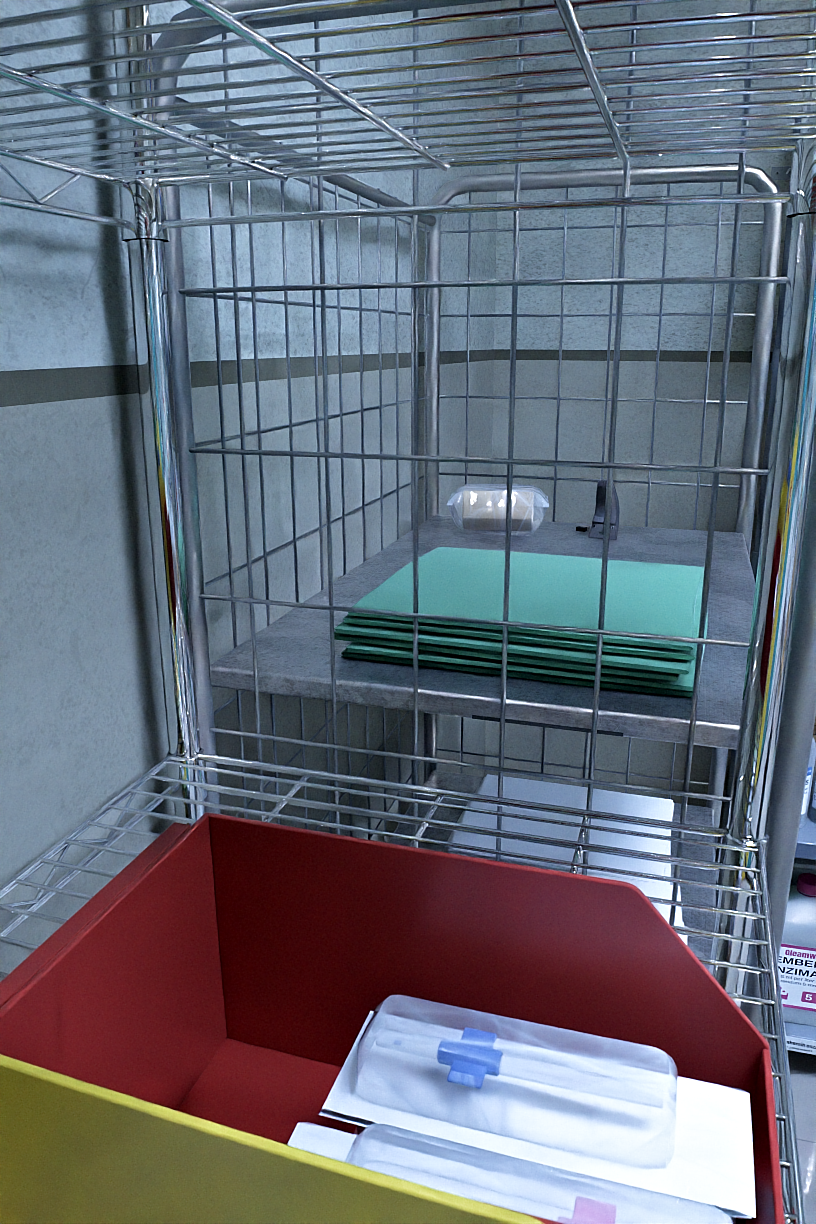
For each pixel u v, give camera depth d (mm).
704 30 1621
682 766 2029
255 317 804
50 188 575
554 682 724
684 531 1297
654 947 337
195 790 724
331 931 382
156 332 624
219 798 798
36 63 551
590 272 1800
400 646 758
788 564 537
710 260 1727
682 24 300
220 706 862
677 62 346
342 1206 192
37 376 581
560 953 351
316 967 390
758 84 1619
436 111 424
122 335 665
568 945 349
